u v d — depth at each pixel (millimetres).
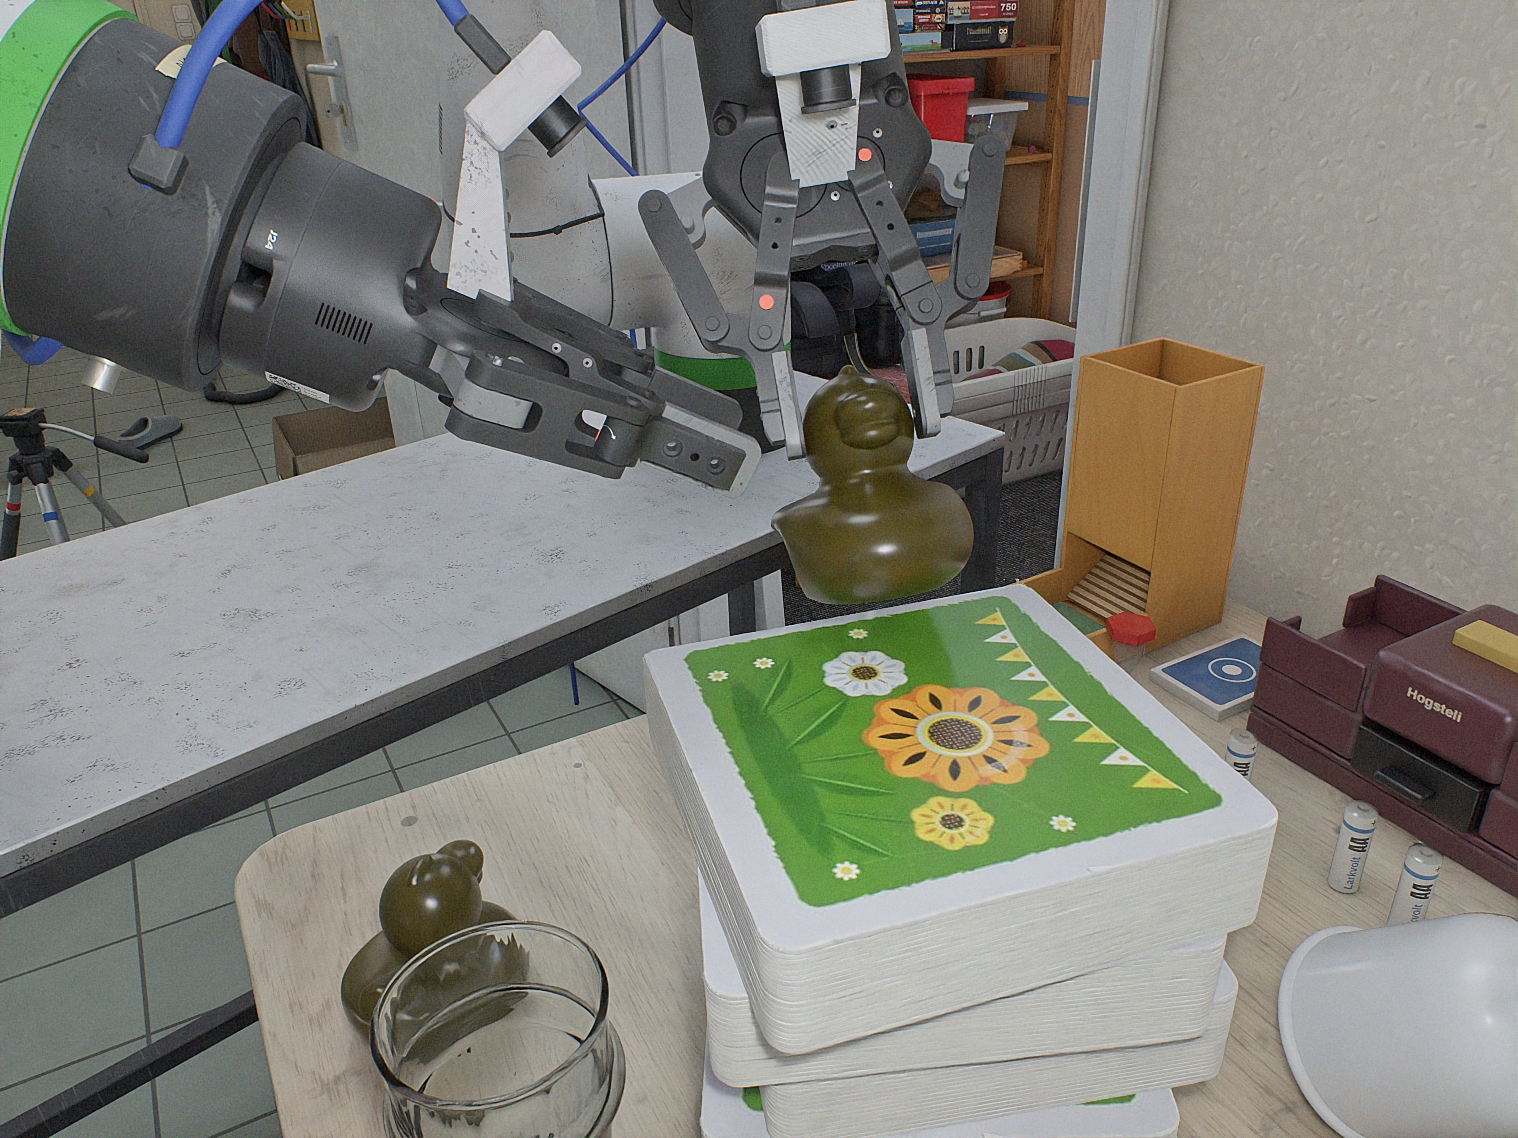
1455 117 648
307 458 2472
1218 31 769
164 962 1545
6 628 837
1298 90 729
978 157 410
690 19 439
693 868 606
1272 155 757
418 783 1884
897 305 429
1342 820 565
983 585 1203
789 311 1099
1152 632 668
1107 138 862
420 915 477
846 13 323
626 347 428
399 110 1966
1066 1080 377
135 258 315
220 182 316
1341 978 437
